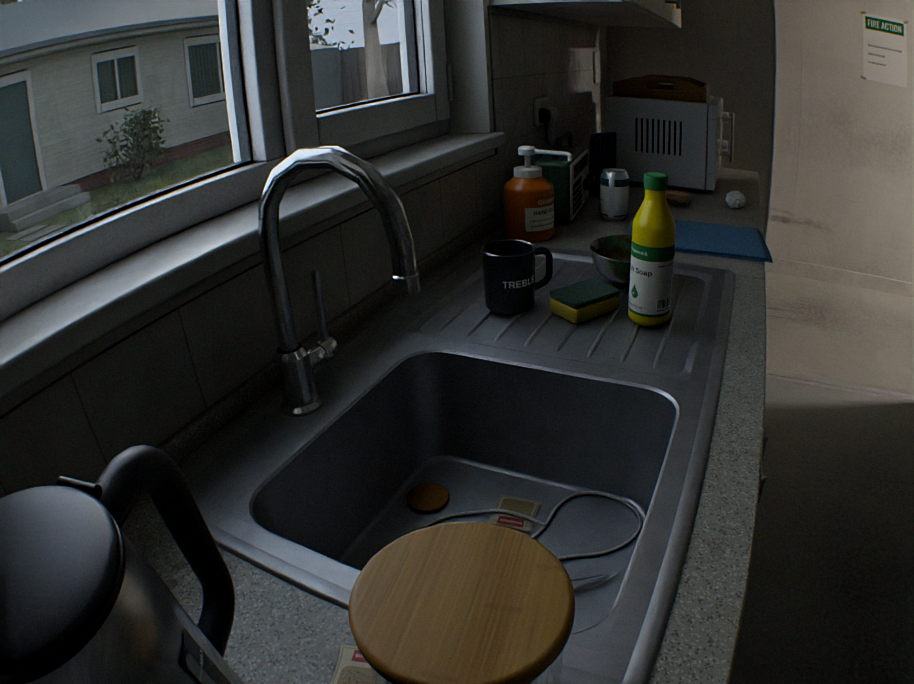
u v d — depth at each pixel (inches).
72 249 21.27
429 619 9.68
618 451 29.48
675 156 60.94
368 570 10.78
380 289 37.10
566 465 31.22
